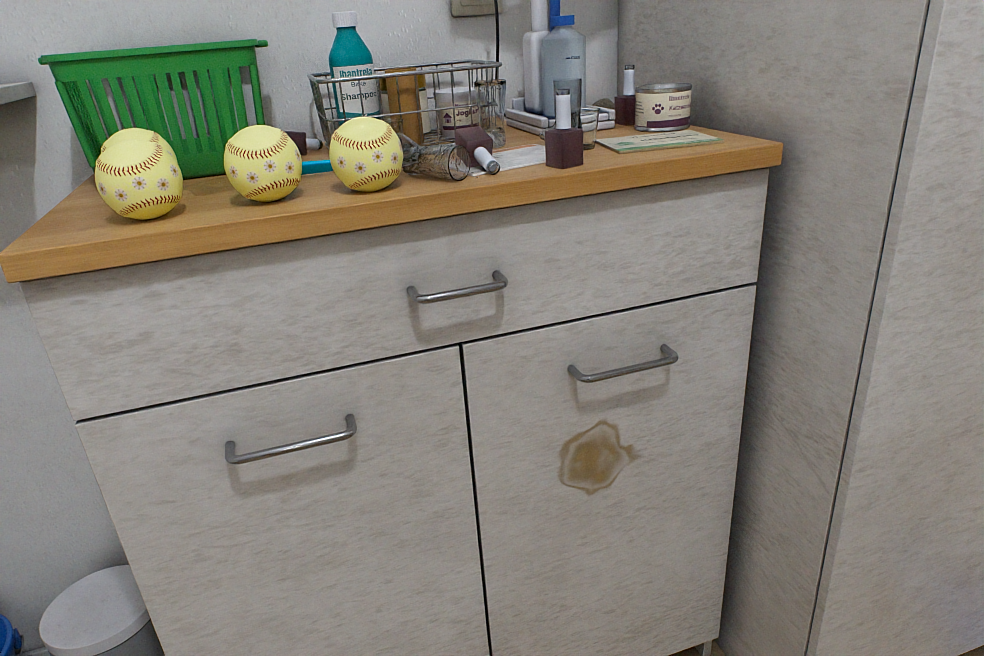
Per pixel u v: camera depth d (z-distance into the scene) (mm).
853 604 911
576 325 792
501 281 700
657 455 916
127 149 599
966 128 647
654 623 1056
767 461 947
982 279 738
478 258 719
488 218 705
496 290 699
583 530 927
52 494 1112
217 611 790
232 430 707
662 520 969
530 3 957
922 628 995
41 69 886
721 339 871
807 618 929
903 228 672
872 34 656
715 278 830
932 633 1010
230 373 683
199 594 773
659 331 834
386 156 652
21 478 1086
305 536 788
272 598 807
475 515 857
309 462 751
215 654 813
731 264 829
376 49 1004
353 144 641
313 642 854
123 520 708
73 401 645
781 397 891
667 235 783
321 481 766
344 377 724
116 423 666
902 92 637
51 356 623
